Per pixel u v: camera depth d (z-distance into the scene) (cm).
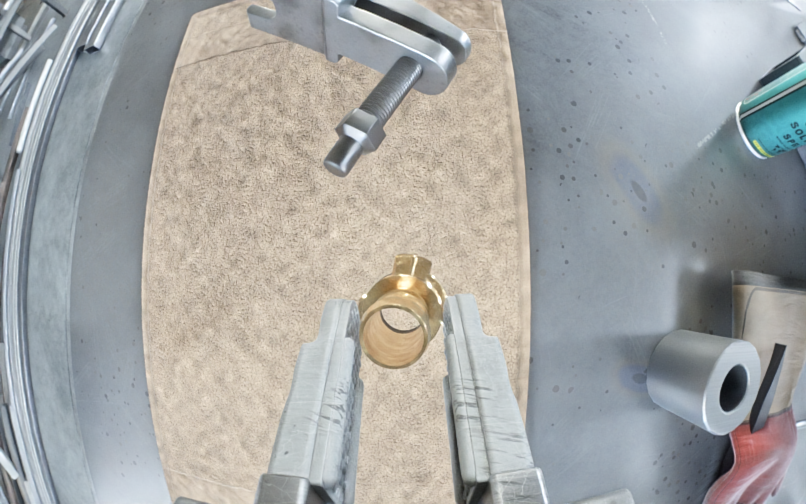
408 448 18.5
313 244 19.1
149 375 19.2
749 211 18.5
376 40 15.8
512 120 19.0
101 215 20.3
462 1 19.4
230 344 19.1
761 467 13.5
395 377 18.7
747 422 15.8
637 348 18.6
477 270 18.7
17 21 102.2
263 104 19.6
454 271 18.8
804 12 18.6
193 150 19.7
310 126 19.4
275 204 19.3
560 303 18.9
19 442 93.9
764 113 15.3
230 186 19.4
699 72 19.1
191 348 19.2
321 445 7.0
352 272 19.0
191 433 19.0
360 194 19.1
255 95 19.7
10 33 101.0
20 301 97.8
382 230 19.0
